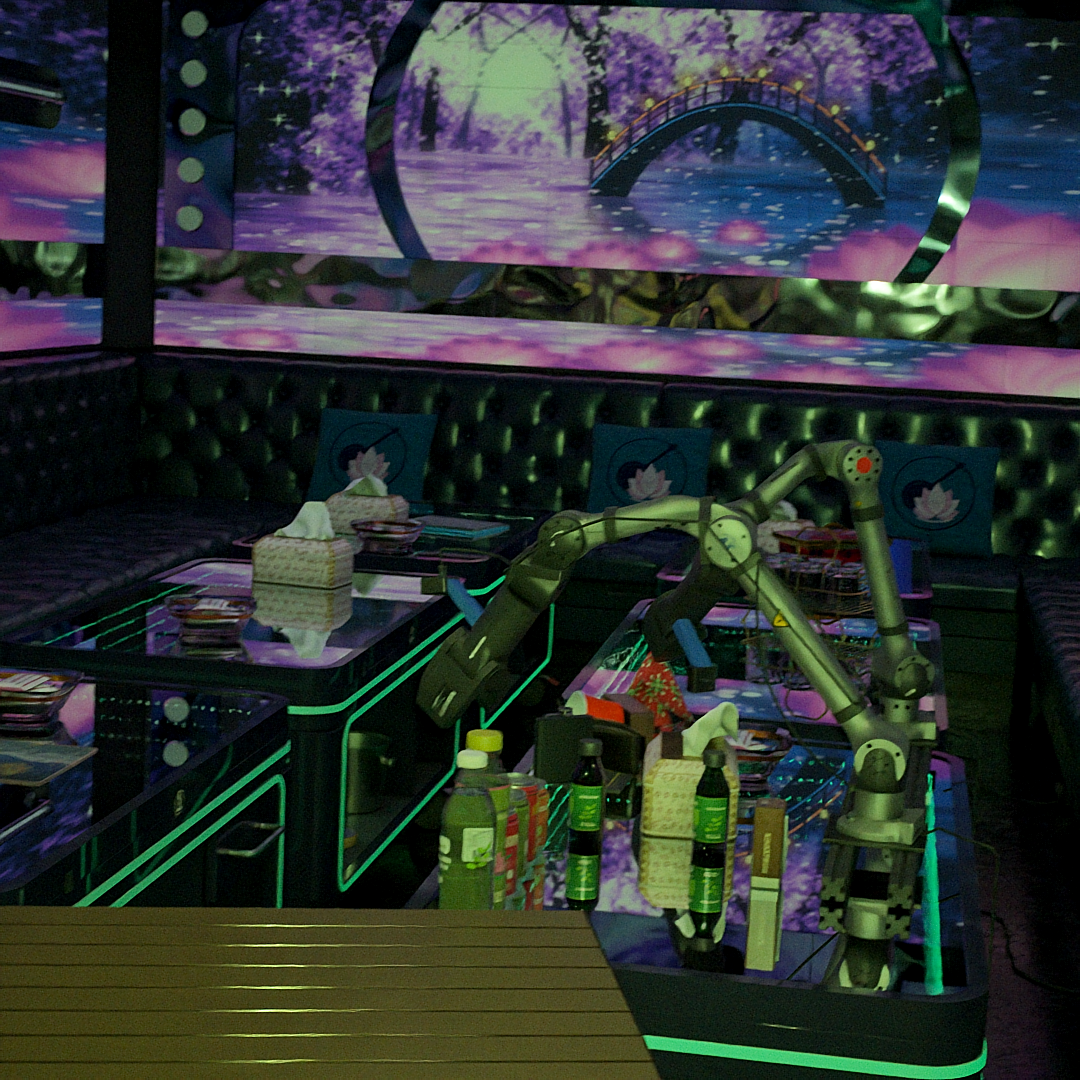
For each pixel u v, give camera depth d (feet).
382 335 25.634
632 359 25.124
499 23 24.911
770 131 24.505
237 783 10.726
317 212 25.589
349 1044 5.825
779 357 24.810
